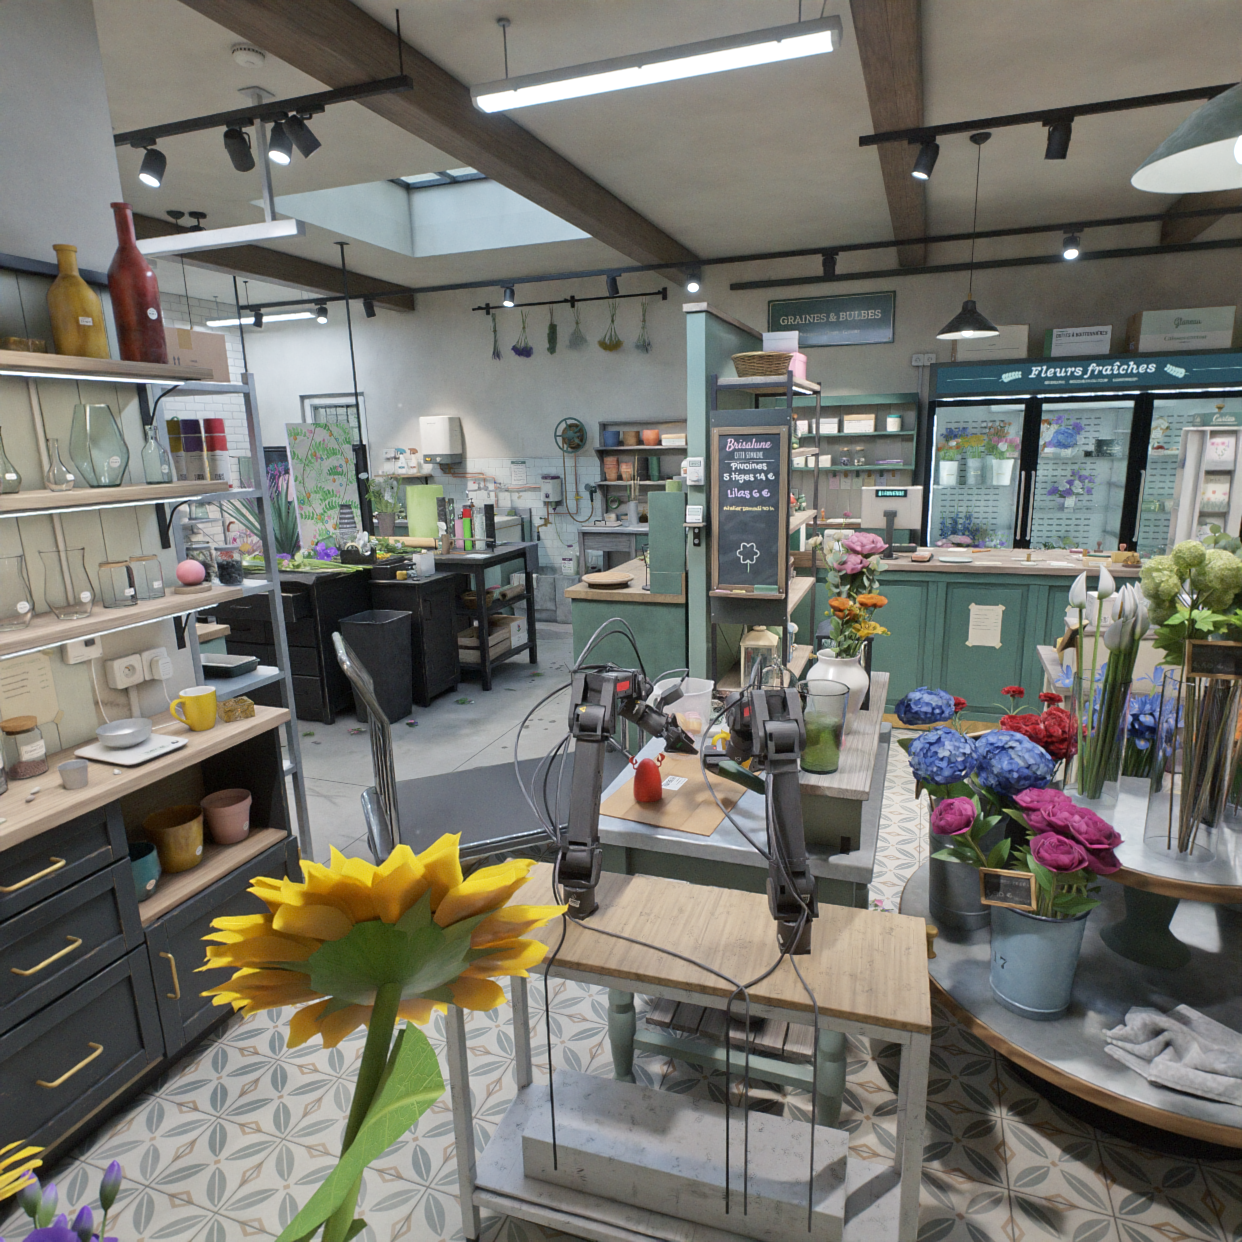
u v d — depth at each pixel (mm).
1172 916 2032
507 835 2776
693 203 5061
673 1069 2119
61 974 1805
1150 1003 1882
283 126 2851
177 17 2721
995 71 3294
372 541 5453
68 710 2118
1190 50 3152
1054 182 4816
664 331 6909
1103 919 2206
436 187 6151
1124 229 5673
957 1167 1817
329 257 6272
